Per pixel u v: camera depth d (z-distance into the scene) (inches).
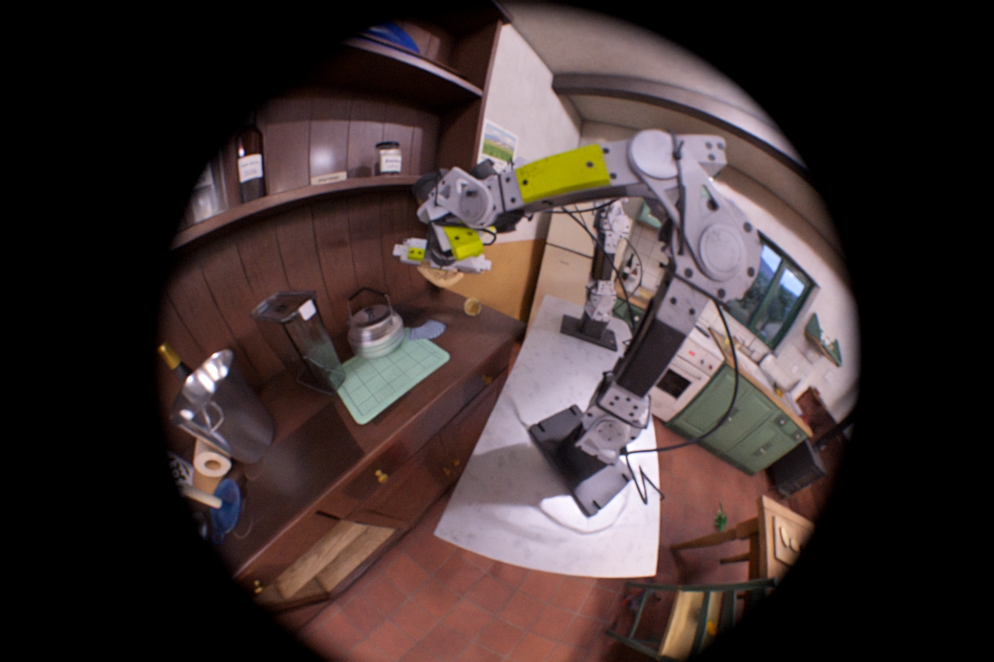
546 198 5.82
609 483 11.46
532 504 10.58
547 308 30.25
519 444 13.84
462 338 24.24
